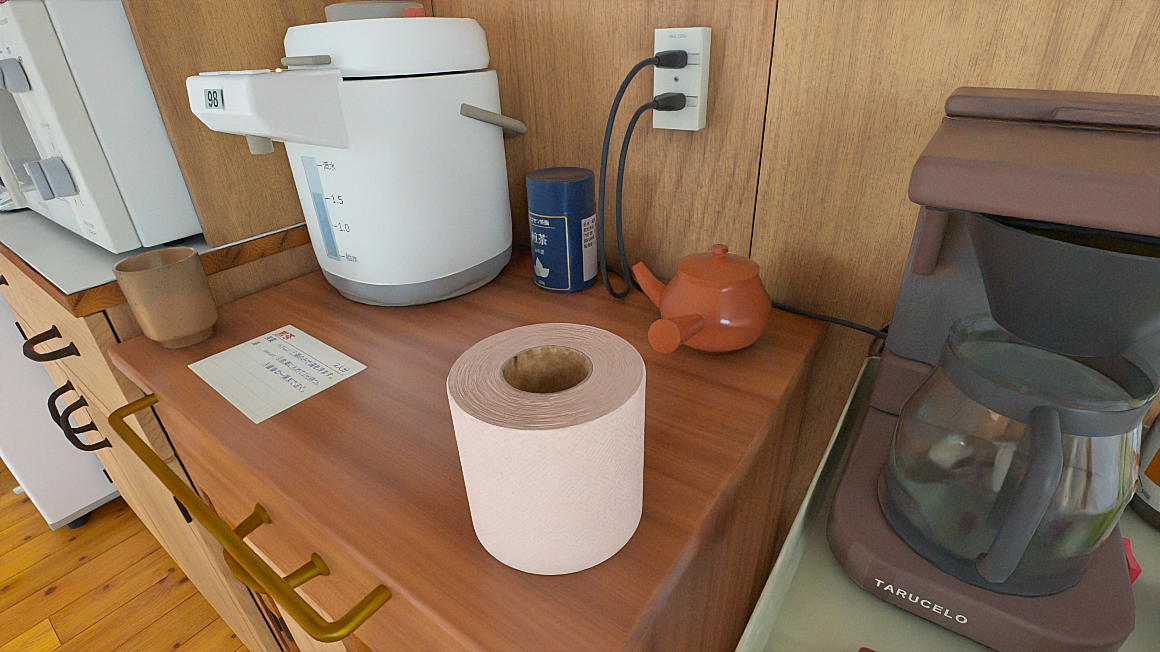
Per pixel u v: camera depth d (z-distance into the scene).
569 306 0.581
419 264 0.555
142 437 0.617
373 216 0.525
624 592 0.277
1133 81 0.356
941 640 0.293
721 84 0.520
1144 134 0.264
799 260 0.548
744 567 0.544
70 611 1.120
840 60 0.455
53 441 1.225
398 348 0.510
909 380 0.397
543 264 0.600
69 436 0.846
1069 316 0.226
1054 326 0.234
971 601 0.277
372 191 0.513
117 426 0.425
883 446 0.386
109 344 0.549
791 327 0.525
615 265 0.688
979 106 0.305
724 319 0.445
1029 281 0.229
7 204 0.795
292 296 0.627
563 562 0.282
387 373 0.471
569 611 0.268
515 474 0.254
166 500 0.732
